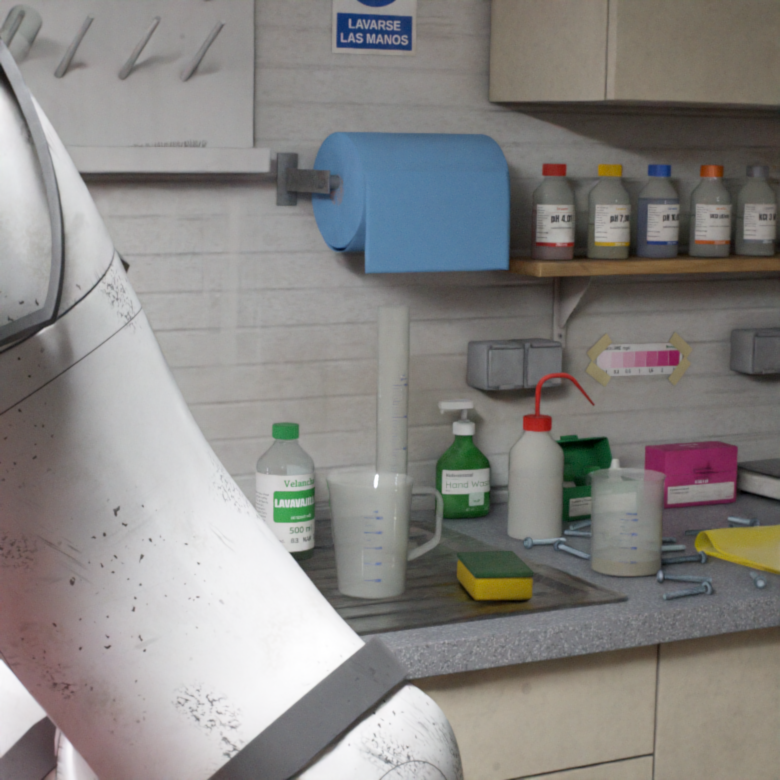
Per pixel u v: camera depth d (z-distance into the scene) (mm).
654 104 2623
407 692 646
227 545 643
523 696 2101
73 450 605
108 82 2369
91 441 608
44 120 608
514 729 2101
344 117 2552
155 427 628
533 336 2745
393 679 642
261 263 2519
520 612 2111
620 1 2383
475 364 2676
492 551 2281
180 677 622
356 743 620
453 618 2076
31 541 611
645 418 2863
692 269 2708
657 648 2192
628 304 2821
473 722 2073
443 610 2142
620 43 2391
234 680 624
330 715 620
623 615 2116
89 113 2362
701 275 2881
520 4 2572
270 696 624
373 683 634
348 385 2607
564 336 2766
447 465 2615
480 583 2172
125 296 627
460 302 2678
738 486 2850
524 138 2695
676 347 2873
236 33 2445
